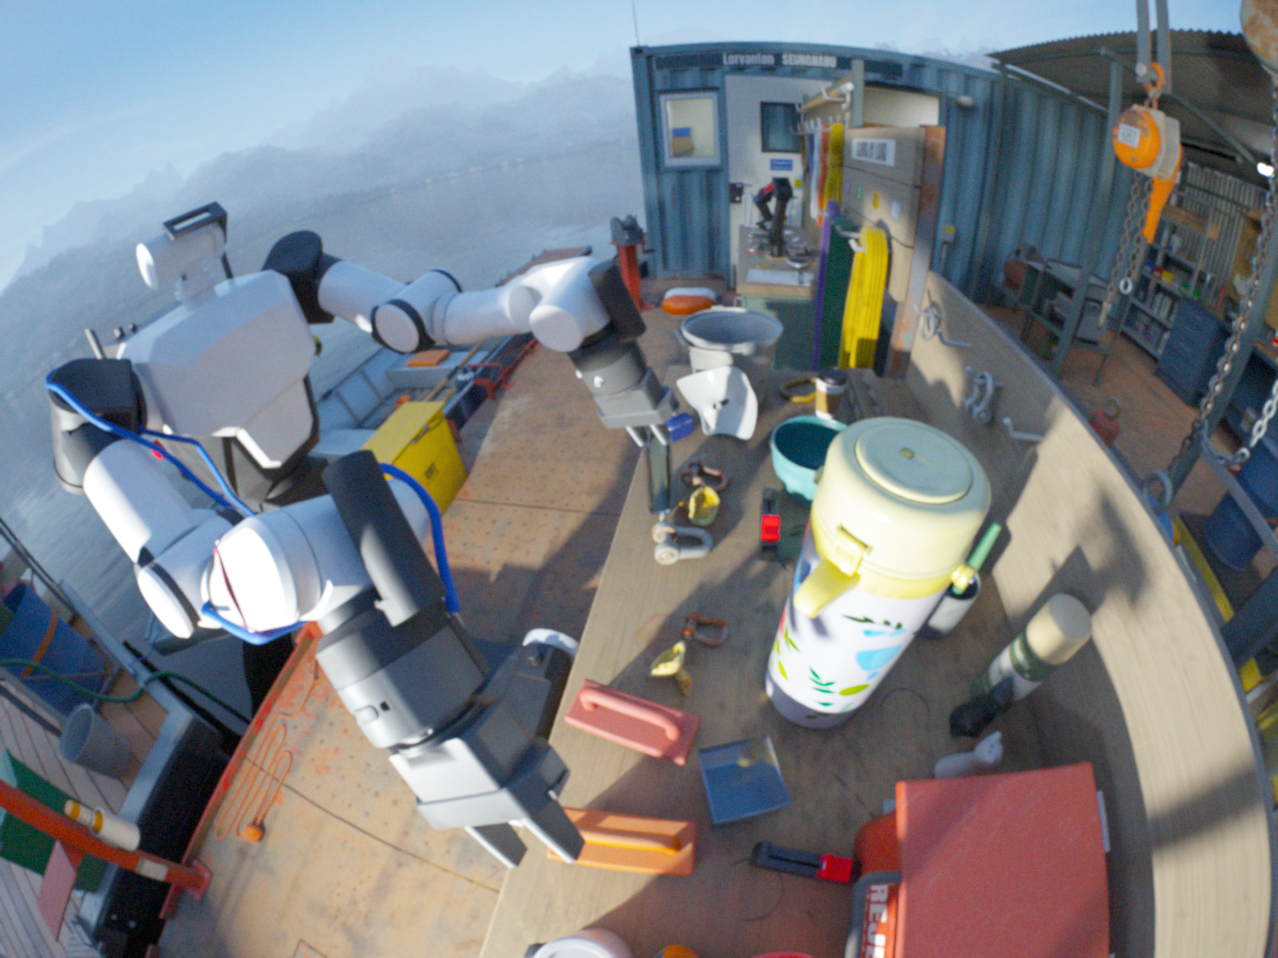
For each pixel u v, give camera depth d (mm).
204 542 324
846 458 300
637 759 480
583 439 2482
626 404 621
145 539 299
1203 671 174
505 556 1888
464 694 238
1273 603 192
